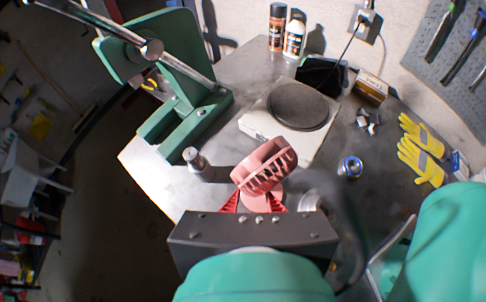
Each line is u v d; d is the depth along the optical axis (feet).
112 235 3.701
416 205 1.075
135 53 0.706
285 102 1.387
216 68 1.942
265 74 1.846
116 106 5.935
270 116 1.377
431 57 0.924
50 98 3.293
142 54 0.665
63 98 3.709
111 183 4.434
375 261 0.889
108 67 0.719
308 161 1.195
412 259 0.239
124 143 5.065
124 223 3.882
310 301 0.164
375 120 1.434
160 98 2.503
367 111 1.571
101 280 2.993
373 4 1.041
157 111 1.501
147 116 5.503
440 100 1.155
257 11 2.023
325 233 0.386
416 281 0.174
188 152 1.012
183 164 1.408
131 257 3.449
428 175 1.108
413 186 1.163
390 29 1.126
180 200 1.272
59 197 4.171
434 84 1.085
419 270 0.189
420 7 0.664
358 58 1.708
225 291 0.184
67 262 3.047
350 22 1.306
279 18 1.614
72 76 3.753
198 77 1.090
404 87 1.493
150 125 1.432
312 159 1.200
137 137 1.562
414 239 0.286
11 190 1.658
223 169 1.373
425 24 0.735
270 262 0.244
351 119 1.530
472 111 0.758
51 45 2.399
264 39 2.224
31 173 2.405
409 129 1.383
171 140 1.346
